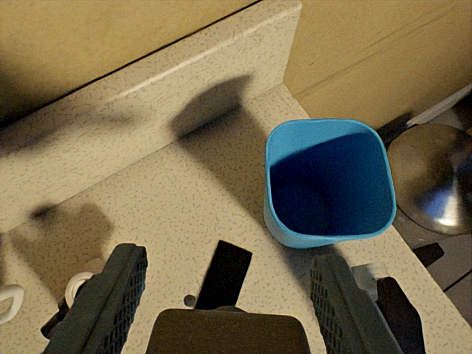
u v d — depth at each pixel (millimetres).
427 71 732
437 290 274
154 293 277
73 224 298
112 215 300
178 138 323
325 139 240
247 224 296
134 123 264
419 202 833
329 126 226
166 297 276
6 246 292
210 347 61
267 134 326
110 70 239
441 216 820
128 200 305
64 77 222
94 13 196
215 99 300
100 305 108
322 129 229
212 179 311
